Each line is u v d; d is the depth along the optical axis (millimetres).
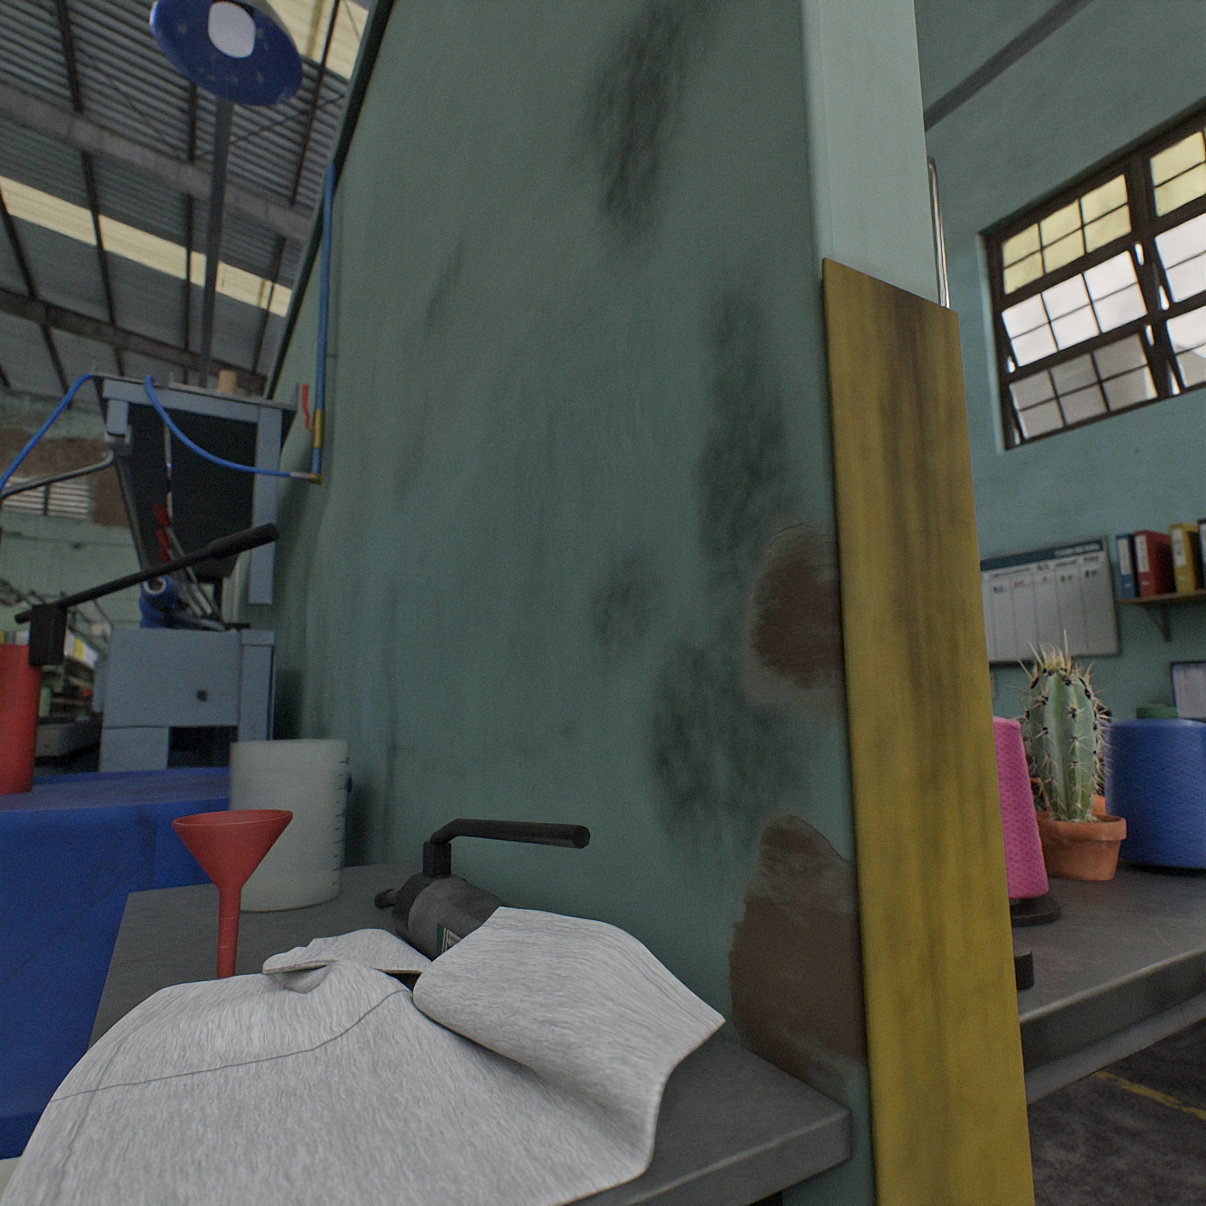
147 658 1561
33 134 10911
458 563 843
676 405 478
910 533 371
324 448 1772
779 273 400
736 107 442
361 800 1198
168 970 509
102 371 18368
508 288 758
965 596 388
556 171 669
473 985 366
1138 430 3712
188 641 1604
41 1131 309
